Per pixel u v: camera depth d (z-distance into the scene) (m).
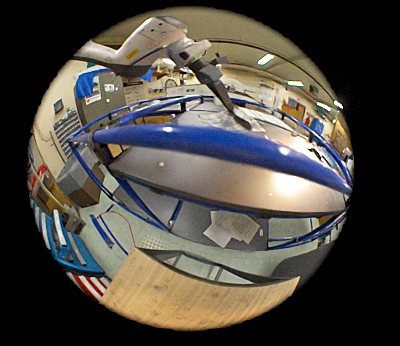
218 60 0.152
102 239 0.637
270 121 0.433
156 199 0.927
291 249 0.425
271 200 0.104
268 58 0.999
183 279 0.086
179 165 0.163
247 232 0.635
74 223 0.553
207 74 0.168
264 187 0.121
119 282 0.057
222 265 0.462
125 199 0.912
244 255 0.584
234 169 0.152
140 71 0.120
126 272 0.080
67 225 0.390
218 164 0.162
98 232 0.685
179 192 0.129
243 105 1.278
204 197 0.119
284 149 0.056
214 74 0.165
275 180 0.128
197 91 1.289
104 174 1.425
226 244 0.592
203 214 0.805
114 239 0.662
